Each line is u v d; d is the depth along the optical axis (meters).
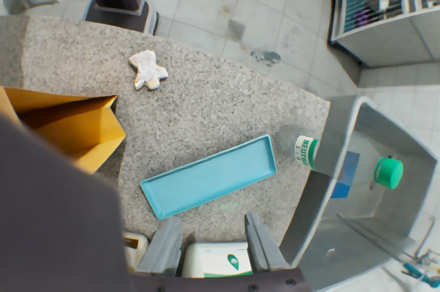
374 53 1.122
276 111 0.340
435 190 0.705
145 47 0.263
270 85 0.327
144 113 0.283
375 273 0.484
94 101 0.245
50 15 0.813
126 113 0.276
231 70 0.304
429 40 0.628
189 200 0.326
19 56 0.204
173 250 0.122
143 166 0.299
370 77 1.385
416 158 0.869
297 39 1.266
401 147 0.846
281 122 0.348
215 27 1.109
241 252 0.339
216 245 0.349
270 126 0.343
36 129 0.210
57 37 0.220
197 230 0.350
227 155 0.327
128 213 0.308
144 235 0.324
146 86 0.275
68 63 0.235
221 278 0.071
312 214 0.446
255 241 0.110
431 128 0.806
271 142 0.351
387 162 0.153
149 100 0.281
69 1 0.830
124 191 0.299
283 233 0.413
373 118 0.518
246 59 1.203
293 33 1.248
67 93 0.244
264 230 0.120
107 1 0.652
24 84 0.218
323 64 1.366
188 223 0.342
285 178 0.377
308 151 0.253
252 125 0.333
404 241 0.707
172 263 0.113
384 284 0.412
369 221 1.001
